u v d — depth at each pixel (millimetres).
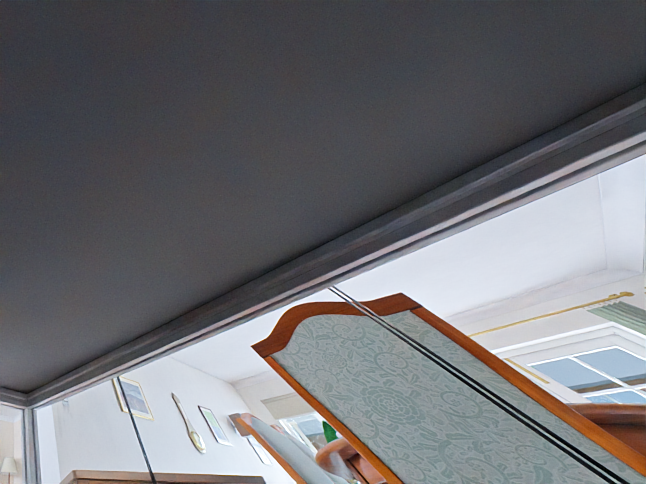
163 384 3431
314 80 259
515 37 234
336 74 256
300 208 359
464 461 589
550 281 2731
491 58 244
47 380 785
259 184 336
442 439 618
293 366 848
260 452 3553
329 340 803
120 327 575
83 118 289
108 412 2510
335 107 275
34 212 375
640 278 2486
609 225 2241
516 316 2891
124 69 258
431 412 640
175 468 2481
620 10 220
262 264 433
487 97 265
